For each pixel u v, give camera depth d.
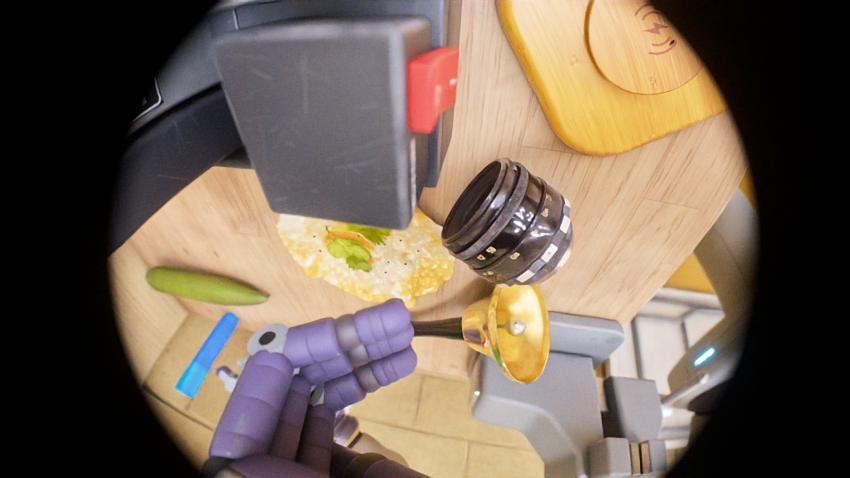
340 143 0.071
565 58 0.110
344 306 0.309
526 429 0.264
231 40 0.056
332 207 0.087
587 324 0.238
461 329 0.230
